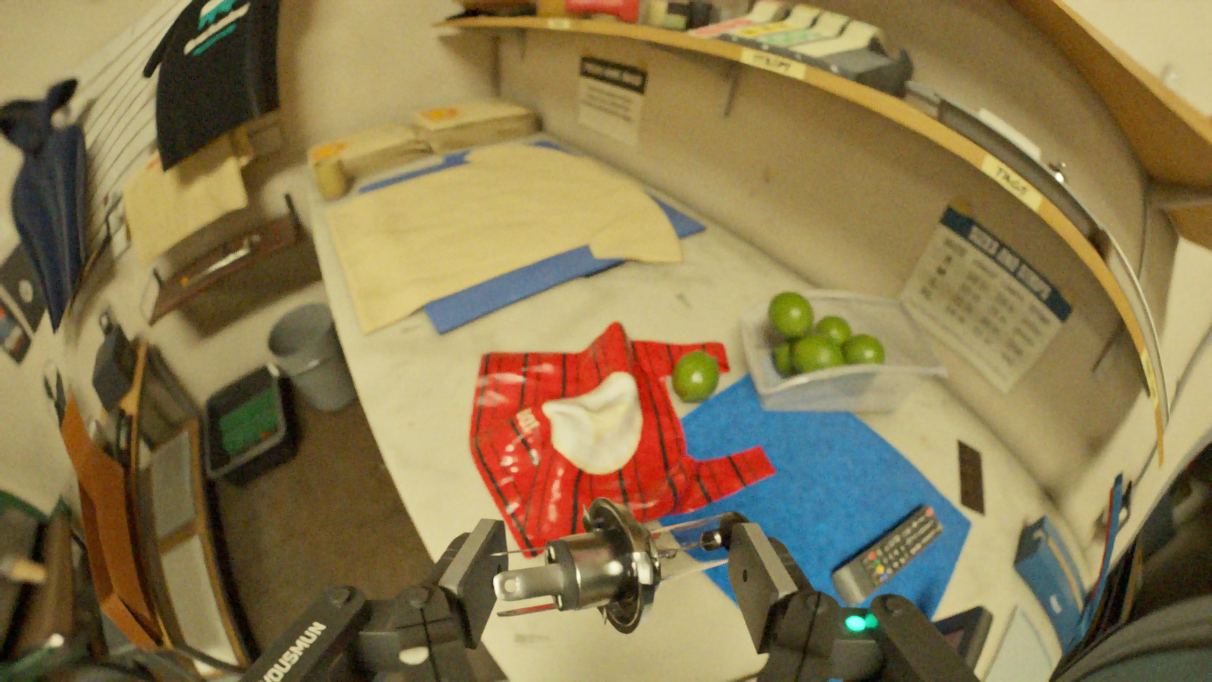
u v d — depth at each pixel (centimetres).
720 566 36.7
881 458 47.0
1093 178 20.3
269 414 124.5
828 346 45.0
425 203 79.5
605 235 75.0
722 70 63.4
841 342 49.7
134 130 31.9
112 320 59.6
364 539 110.0
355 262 64.5
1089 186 22.1
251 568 91.2
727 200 82.2
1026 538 35.2
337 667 6.2
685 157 85.4
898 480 44.6
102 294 50.6
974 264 46.8
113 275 54.9
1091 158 18.7
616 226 77.7
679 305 64.8
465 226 73.4
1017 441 48.0
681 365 48.7
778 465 45.4
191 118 48.9
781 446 47.4
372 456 131.0
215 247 94.0
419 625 6.4
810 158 62.7
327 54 83.9
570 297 63.5
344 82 95.0
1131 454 19.3
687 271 71.8
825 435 49.1
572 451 38.4
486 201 81.3
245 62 52.3
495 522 11.1
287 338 129.6
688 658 30.6
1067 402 37.2
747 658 30.6
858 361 44.6
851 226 62.7
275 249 95.1
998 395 49.8
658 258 72.3
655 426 47.8
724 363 54.3
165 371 90.7
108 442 43.5
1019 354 44.3
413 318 57.0
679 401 51.4
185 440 99.0
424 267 63.5
